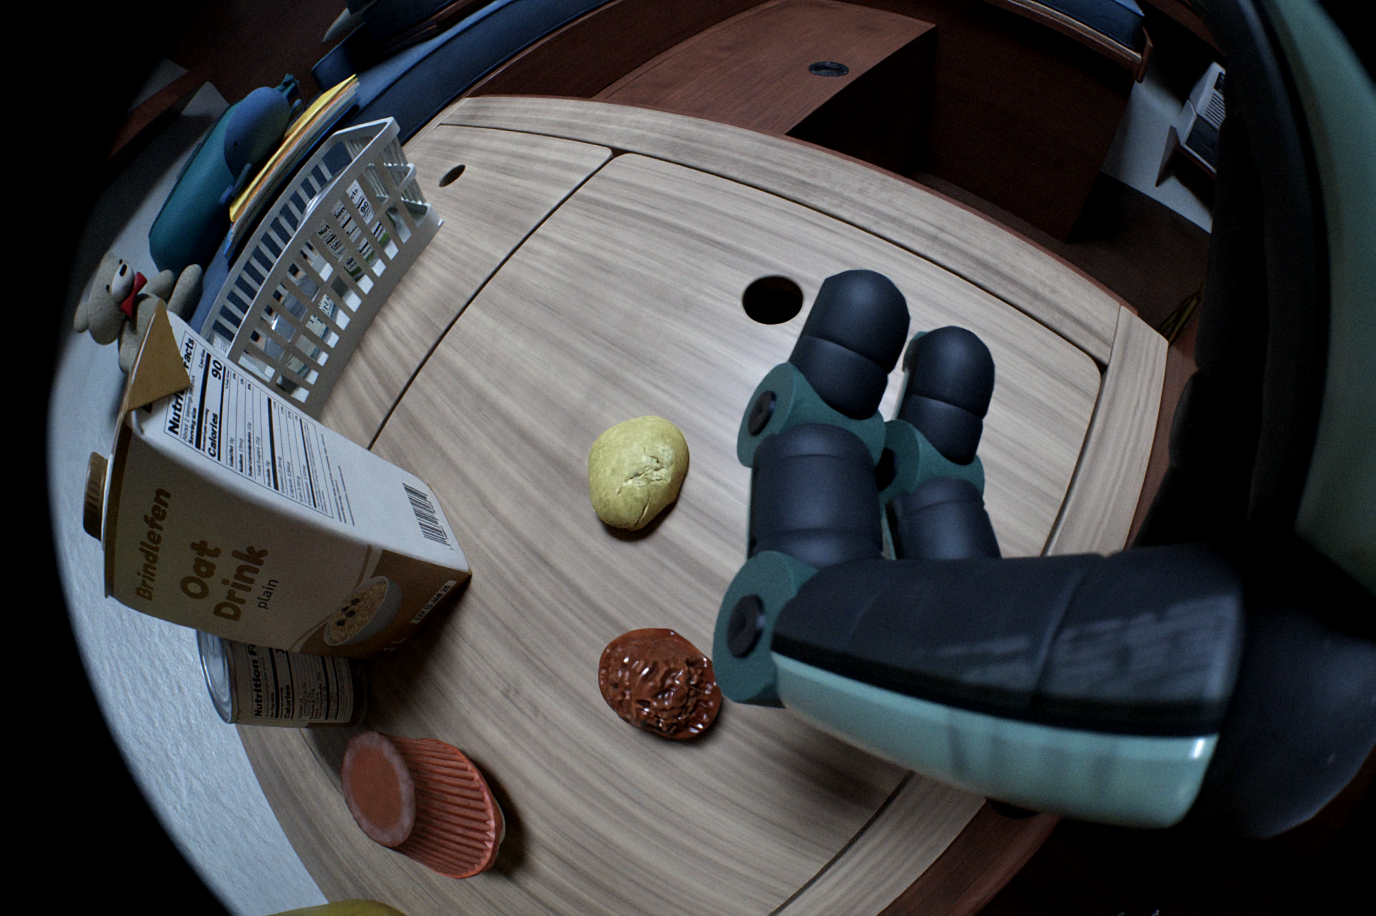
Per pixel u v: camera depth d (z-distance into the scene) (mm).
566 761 165
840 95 520
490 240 273
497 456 217
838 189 255
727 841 149
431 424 228
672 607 187
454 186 309
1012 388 205
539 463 214
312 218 170
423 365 248
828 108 534
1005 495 189
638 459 184
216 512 62
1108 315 214
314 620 120
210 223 244
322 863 109
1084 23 410
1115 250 891
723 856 146
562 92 518
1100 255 887
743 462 56
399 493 175
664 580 191
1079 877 247
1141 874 238
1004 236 236
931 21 612
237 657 85
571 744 168
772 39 590
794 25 613
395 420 233
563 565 196
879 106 653
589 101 350
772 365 219
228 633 74
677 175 272
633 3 482
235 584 75
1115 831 459
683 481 205
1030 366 208
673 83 552
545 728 171
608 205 268
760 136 280
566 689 177
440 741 152
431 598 181
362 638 152
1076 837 447
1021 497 188
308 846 114
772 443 50
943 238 237
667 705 141
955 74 704
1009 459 194
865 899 130
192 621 54
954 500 51
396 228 299
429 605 182
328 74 347
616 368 226
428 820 98
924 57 678
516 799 157
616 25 495
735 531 196
